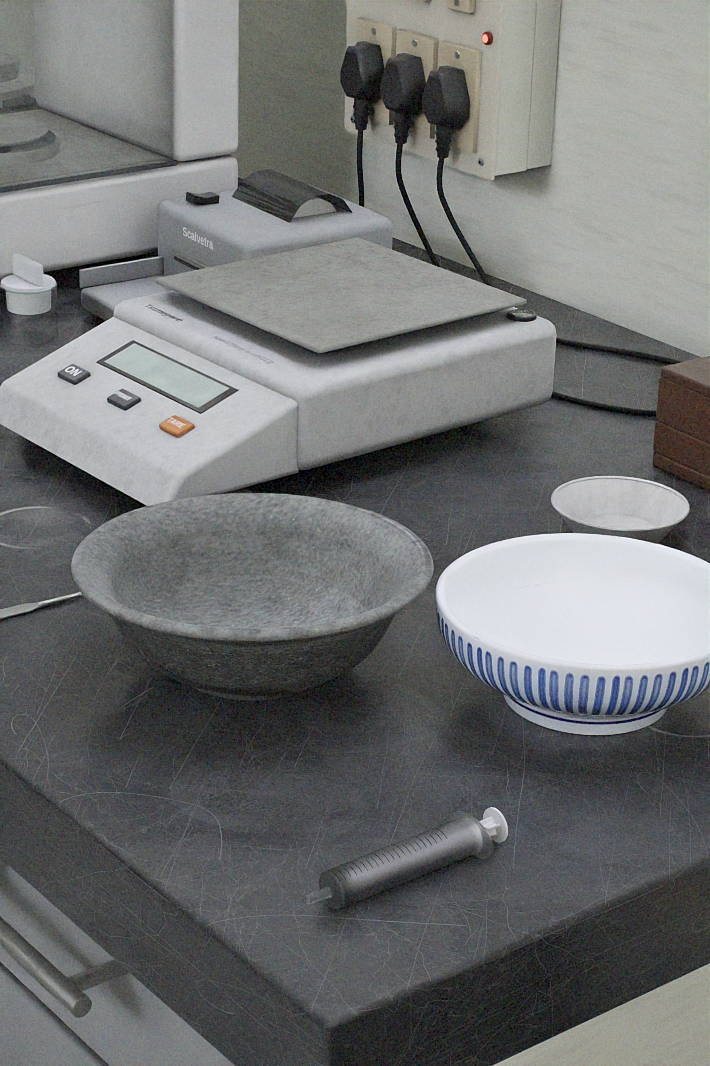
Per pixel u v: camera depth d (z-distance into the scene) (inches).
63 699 43.89
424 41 66.52
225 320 56.09
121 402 53.52
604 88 64.70
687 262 63.61
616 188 65.23
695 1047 43.07
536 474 55.25
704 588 45.37
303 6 75.18
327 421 52.80
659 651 45.08
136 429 52.60
